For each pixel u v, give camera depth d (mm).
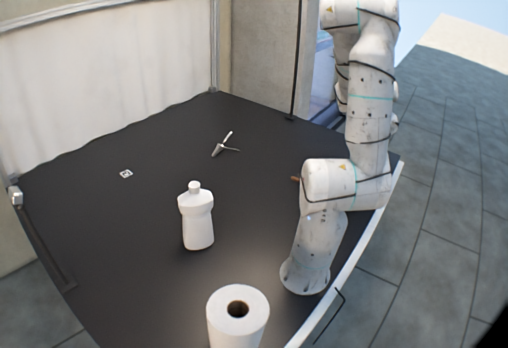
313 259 688
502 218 1657
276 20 2015
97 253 874
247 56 2316
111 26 1376
